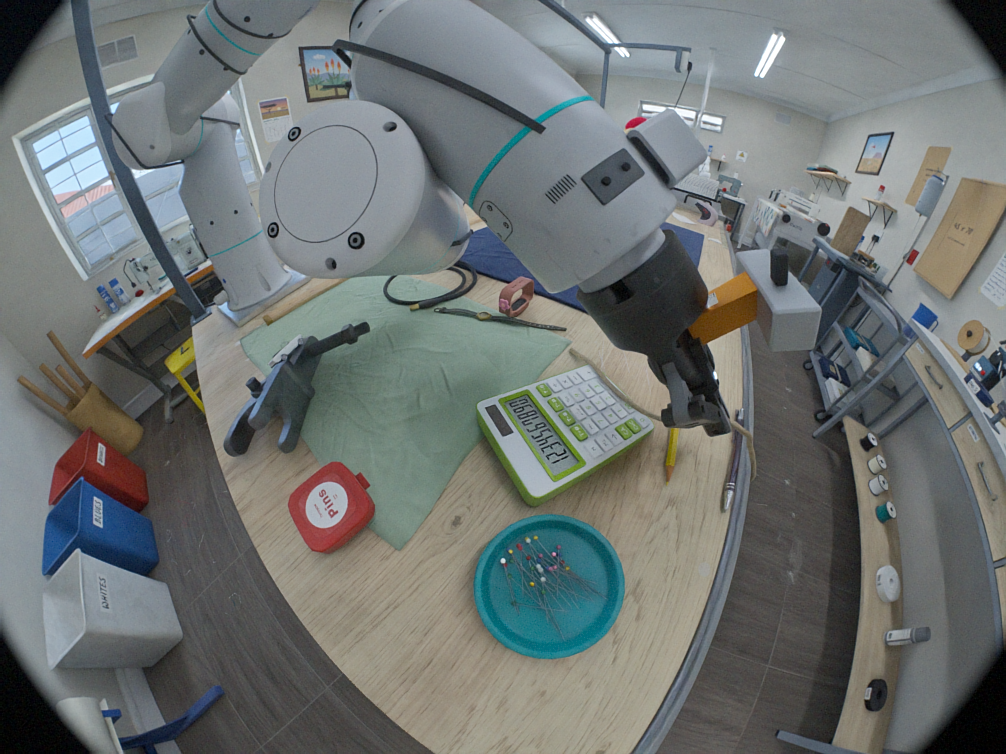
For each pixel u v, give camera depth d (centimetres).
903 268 78.9
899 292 83.0
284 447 20.5
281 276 45.2
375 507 19.6
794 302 9.0
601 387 27.2
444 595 15.2
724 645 51.9
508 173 10.7
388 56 7.7
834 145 163.0
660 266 12.3
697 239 70.0
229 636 46.2
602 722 8.3
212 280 129.6
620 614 13.9
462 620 14.0
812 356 140.7
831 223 181.2
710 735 28.5
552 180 10.3
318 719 34.5
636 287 13.0
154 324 110.3
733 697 36.5
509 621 13.0
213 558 66.1
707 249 66.2
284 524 17.5
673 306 13.0
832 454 99.1
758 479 97.7
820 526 73.9
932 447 42.5
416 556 17.2
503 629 12.3
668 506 19.6
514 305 38.6
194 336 36.9
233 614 53.0
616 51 226.0
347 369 30.8
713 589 14.0
